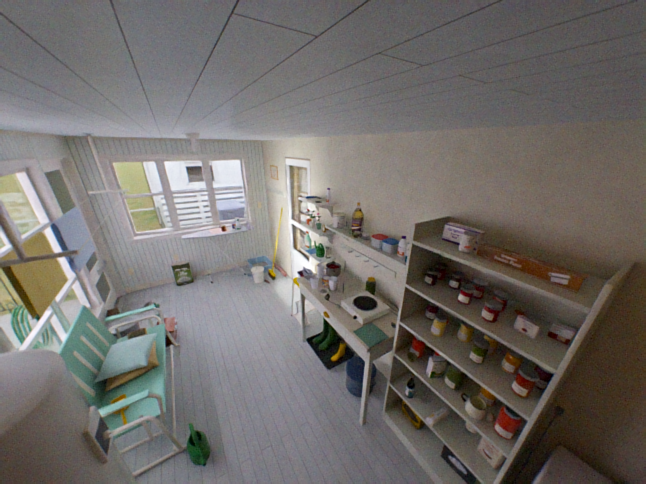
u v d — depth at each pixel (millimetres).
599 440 1127
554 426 1274
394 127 1292
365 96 517
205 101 594
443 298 1379
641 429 1006
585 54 278
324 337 2911
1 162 1707
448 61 304
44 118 1021
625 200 914
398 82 404
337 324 2028
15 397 759
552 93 472
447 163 1467
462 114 775
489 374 1262
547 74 353
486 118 870
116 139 3179
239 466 1780
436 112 737
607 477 1133
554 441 1290
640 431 1009
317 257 2863
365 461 1816
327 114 807
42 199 2231
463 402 1428
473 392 1487
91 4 189
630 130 871
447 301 1352
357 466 1787
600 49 263
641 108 630
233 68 340
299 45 261
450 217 1525
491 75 360
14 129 1810
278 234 4115
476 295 1361
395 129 1430
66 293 2268
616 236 951
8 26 225
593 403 1120
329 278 2351
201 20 211
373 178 2031
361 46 262
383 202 1995
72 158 3028
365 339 1741
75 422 883
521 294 1279
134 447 1696
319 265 2581
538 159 1104
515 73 350
